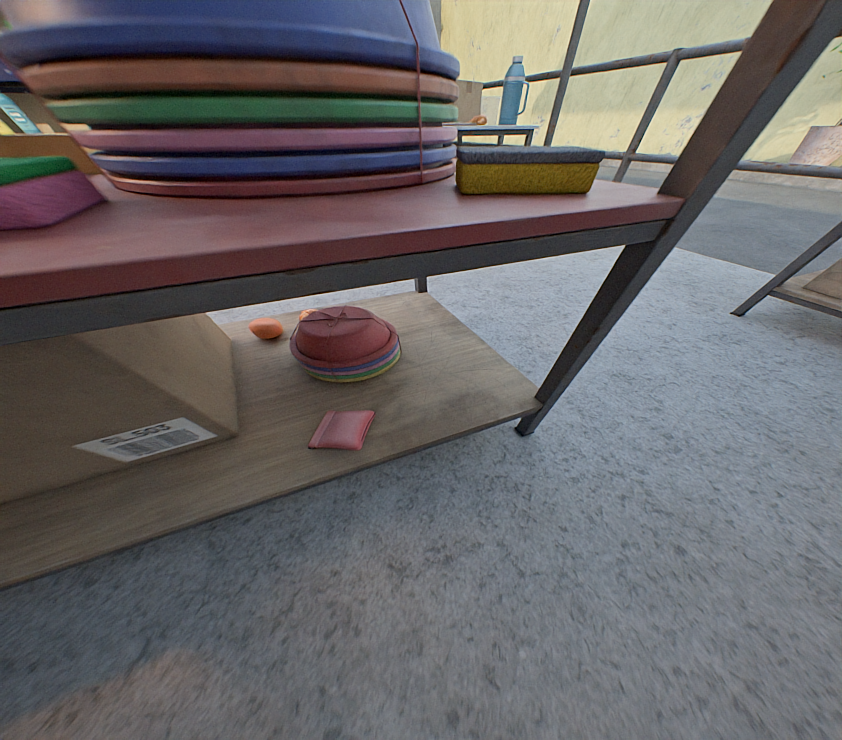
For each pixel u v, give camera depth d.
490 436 0.601
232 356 0.578
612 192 0.221
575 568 0.422
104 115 0.174
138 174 0.207
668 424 0.622
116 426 0.329
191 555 0.437
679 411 0.650
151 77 0.155
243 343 0.619
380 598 0.396
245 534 0.459
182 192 0.208
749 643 0.360
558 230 0.183
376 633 0.369
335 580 0.412
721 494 0.504
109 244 0.130
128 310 0.131
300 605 0.391
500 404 0.480
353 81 0.175
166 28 0.141
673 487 0.514
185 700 0.327
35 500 0.361
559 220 0.177
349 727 0.311
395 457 0.427
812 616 0.379
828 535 0.453
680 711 0.319
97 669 0.346
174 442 0.389
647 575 0.415
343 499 0.501
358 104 0.184
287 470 0.390
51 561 0.310
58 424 0.298
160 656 0.354
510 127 1.514
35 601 0.396
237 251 0.126
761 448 0.575
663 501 0.496
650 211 0.199
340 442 0.398
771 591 0.400
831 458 0.557
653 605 0.389
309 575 0.417
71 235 0.141
